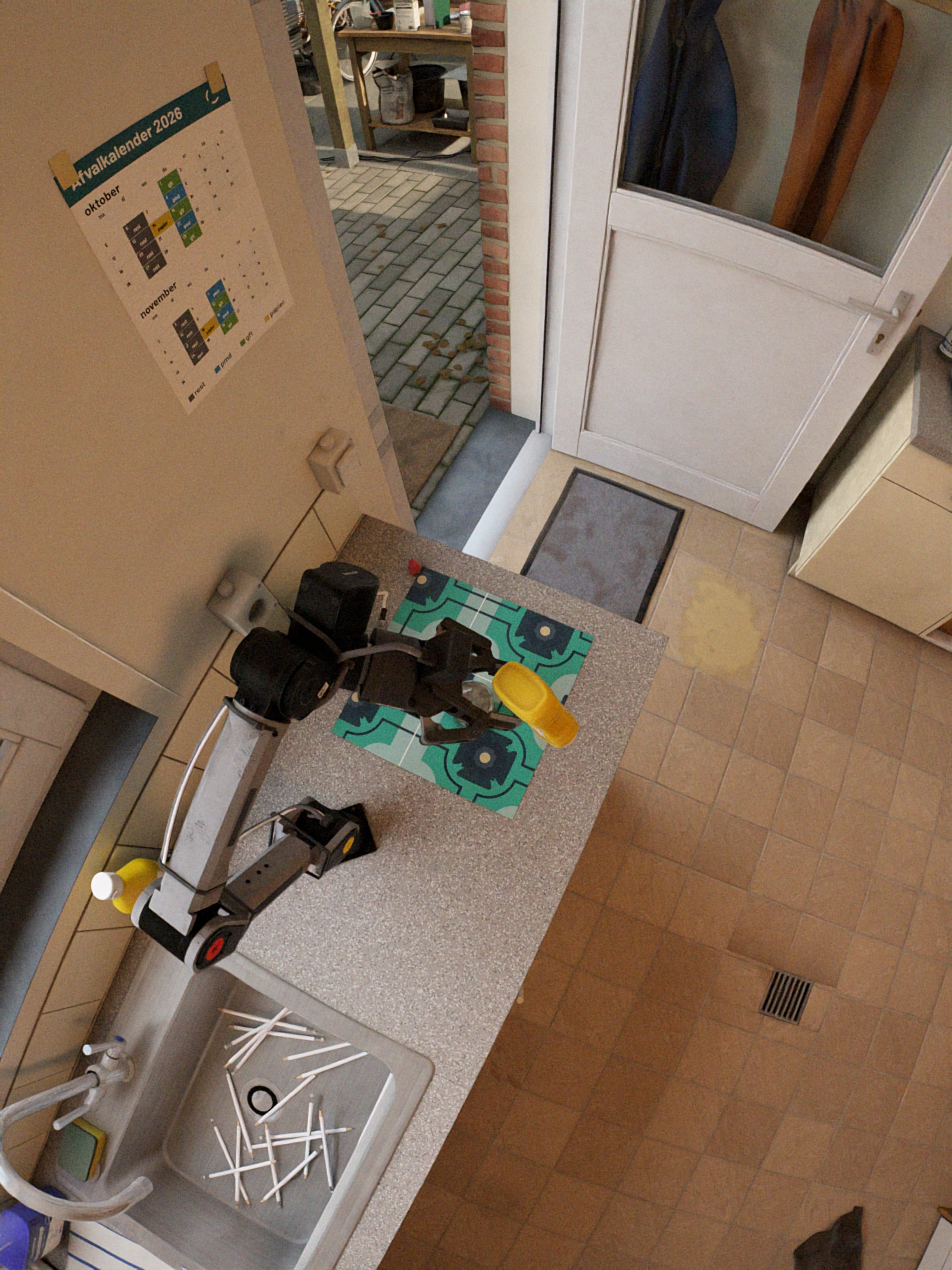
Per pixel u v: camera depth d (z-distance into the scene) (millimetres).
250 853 875
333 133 2895
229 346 595
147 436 545
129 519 570
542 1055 1522
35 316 363
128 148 352
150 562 628
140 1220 647
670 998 1578
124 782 714
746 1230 1297
